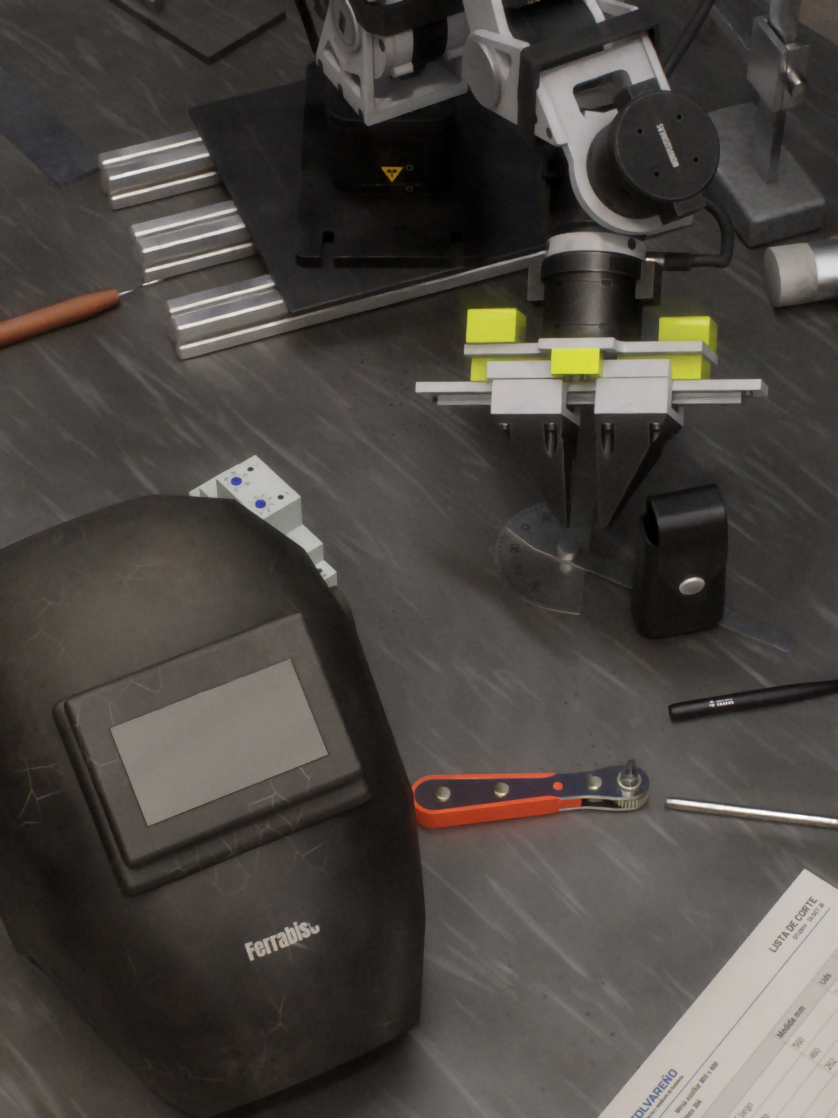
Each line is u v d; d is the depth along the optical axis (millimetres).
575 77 1374
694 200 1334
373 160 1661
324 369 1639
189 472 1579
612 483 1400
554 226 1416
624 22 1376
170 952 1184
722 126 1754
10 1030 1314
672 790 1410
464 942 1346
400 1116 1277
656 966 1334
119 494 1567
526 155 1723
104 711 1158
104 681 1192
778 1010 1314
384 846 1221
